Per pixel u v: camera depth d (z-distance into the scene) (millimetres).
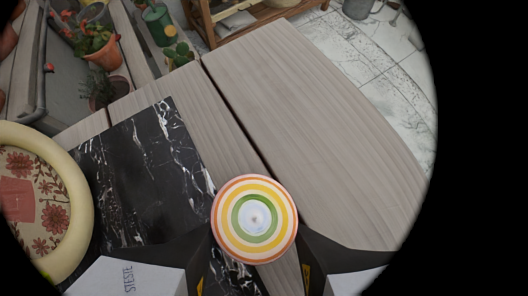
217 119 206
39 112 303
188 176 186
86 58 559
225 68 231
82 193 177
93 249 171
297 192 166
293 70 215
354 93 192
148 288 59
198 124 208
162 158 197
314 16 1371
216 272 150
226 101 217
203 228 112
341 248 76
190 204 175
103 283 60
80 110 922
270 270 145
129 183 192
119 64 651
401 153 161
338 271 61
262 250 93
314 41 1277
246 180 109
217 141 196
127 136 215
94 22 671
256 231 97
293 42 231
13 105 338
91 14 699
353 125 180
